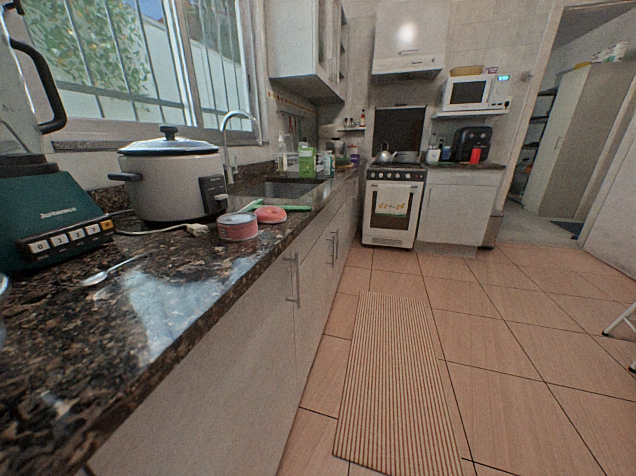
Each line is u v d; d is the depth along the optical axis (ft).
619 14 9.711
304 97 7.362
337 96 7.244
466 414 3.213
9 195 1.116
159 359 0.725
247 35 4.634
